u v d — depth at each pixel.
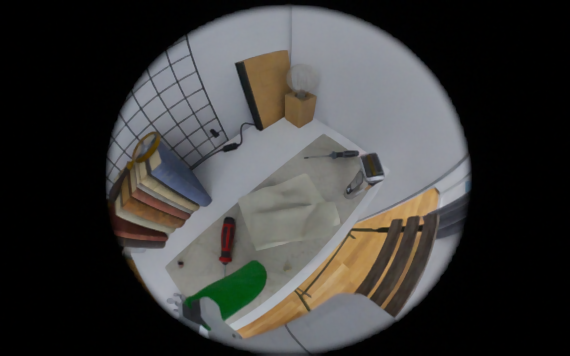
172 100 0.240
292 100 0.409
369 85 0.286
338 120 0.452
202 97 0.299
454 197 0.765
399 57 0.167
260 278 0.139
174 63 0.164
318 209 0.325
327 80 0.364
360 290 0.266
